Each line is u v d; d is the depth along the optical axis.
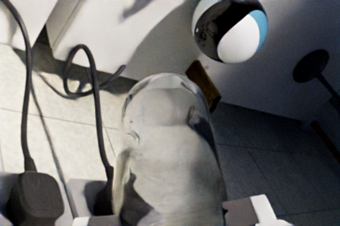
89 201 0.342
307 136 0.986
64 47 0.457
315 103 0.854
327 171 0.897
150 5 0.478
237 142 0.724
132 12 0.472
